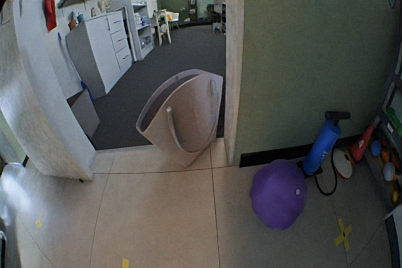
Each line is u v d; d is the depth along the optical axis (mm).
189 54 1795
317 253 315
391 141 285
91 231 417
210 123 640
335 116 324
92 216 465
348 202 391
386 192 223
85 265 305
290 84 360
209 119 620
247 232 435
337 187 460
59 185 553
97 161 682
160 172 626
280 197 375
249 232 434
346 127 502
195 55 1733
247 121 454
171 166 642
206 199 532
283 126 477
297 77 342
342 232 319
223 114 859
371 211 289
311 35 248
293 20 232
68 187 553
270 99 398
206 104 574
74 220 431
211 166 631
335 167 517
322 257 296
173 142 508
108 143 775
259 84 364
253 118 446
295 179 367
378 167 339
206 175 602
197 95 519
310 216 419
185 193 554
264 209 414
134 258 378
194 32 3415
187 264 378
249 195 504
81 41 809
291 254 349
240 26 261
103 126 904
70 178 581
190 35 3064
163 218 488
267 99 398
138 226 462
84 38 803
